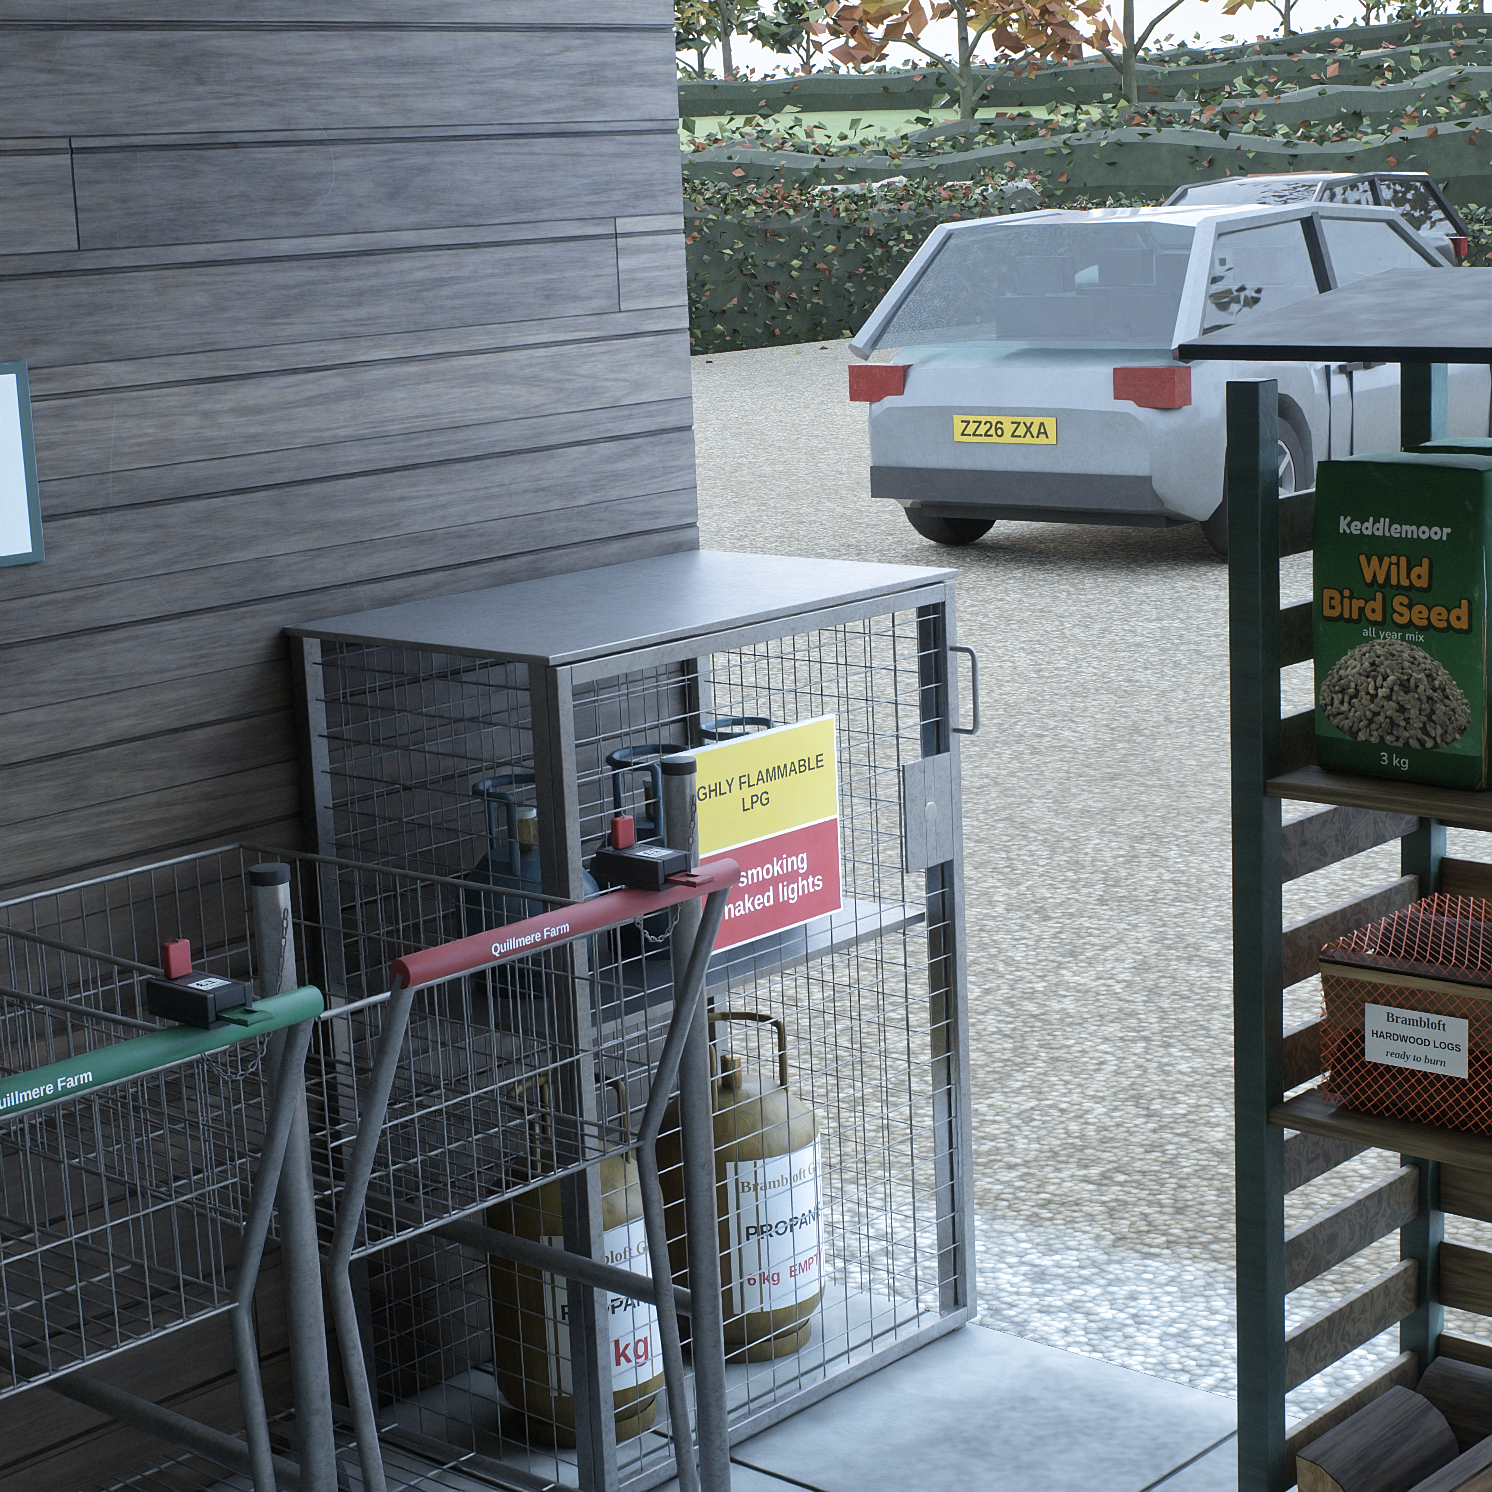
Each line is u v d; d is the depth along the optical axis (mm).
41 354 3529
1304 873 3419
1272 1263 3428
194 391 3708
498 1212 3943
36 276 3520
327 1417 2969
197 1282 2963
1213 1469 3832
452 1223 3713
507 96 4062
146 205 3623
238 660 3805
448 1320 4216
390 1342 4021
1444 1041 3258
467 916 3846
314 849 3912
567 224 4175
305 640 3851
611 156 4228
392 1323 4132
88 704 3634
